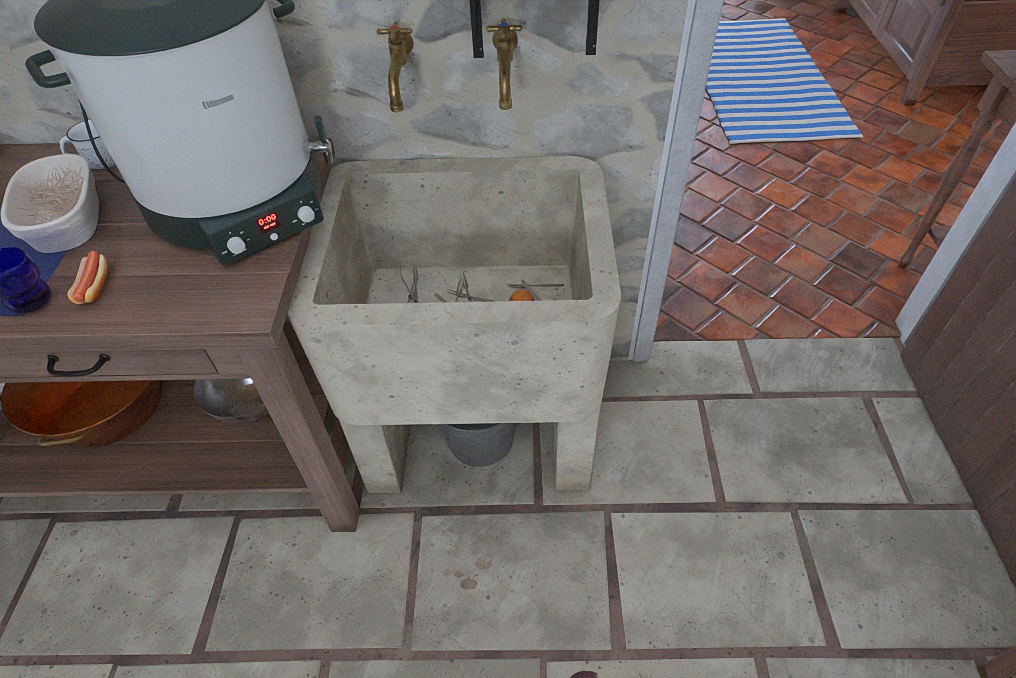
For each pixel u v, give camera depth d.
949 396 1.940
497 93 1.501
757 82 3.356
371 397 1.456
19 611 1.731
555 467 1.864
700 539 1.809
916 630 1.641
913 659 1.603
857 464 1.943
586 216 1.459
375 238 1.728
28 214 1.367
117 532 1.867
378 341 1.307
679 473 1.940
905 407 2.068
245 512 1.901
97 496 1.943
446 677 1.600
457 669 1.610
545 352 1.334
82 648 1.668
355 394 1.448
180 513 1.904
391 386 1.424
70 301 1.243
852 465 1.942
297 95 1.505
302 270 1.370
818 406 2.081
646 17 1.375
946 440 1.957
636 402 2.106
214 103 1.106
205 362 1.303
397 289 1.754
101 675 1.624
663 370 2.189
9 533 1.873
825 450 1.977
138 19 1.033
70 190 1.429
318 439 1.523
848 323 2.299
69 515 1.910
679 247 2.584
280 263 1.297
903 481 1.910
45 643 1.678
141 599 1.744
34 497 1.947
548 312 1.275
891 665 1.595
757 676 1.586
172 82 1.055
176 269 1.293
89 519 1.900
